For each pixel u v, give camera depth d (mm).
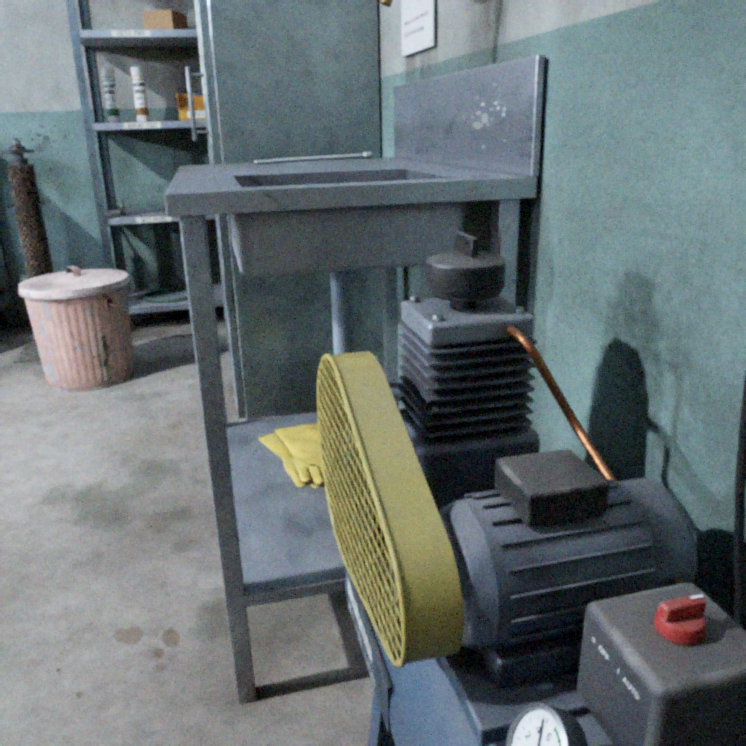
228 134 1700
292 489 1417
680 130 676
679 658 419
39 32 3157
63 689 1201
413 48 1432
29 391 2615
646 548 569
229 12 1610
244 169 1310
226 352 3012
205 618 1373
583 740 445
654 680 404
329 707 1154
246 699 1164
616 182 793
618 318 819
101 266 3569
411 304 773
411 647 536
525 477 574
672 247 708
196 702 1169
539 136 944
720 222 636
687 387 708
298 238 935
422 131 1409
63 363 2549
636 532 573
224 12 1608
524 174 981
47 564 1556
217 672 1234
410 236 972
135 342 3190
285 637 1317
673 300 715
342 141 1771
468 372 720
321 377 843
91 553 1594
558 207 931
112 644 1307
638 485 624
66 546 1623
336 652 1276
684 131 671
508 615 543
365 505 627
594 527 566
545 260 984
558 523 569
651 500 603
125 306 2649
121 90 3321
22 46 3160
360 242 957
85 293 2457
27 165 2789
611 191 805
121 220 3149
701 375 685
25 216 2852
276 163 1500
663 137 703
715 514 685
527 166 969
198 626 1351
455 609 534
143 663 1259
